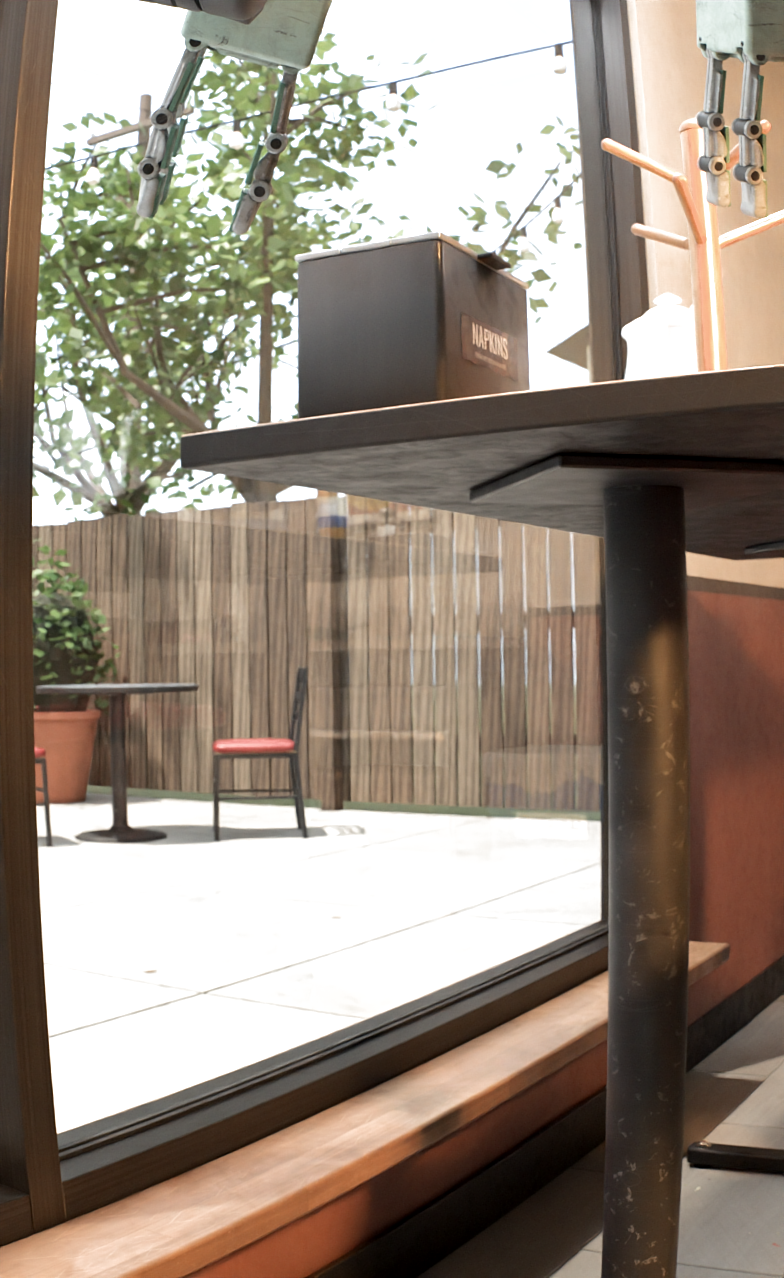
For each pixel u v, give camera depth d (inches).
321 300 45.81
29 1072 47.99
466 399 40.57
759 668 122.69
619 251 103.83
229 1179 54.08
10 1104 47.79
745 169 38.47
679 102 112.31
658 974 48.05
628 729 48.69
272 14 33.07
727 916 113.86
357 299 45.18
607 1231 48.62
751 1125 91.14
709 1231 72.74
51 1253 45.27
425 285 44.04
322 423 43.20
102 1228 48.06
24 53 49.01
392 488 52.98
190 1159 55.46
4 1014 47.87
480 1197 74.66
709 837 109.88
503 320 48.22
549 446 42.80
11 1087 47.74
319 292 45.86
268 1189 53.00
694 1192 79.20
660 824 48.25
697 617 108.43
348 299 45.33
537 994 84.02
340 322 45.45
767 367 35.81
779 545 79.74
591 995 85.83
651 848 48.22
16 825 48.42
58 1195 48.58
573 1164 85.58
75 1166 50.74
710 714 110.55
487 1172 75.44
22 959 48.21
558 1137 83.61
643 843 48.28
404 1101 65.04
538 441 41.77
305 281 46.13
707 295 49.97
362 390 45.00
